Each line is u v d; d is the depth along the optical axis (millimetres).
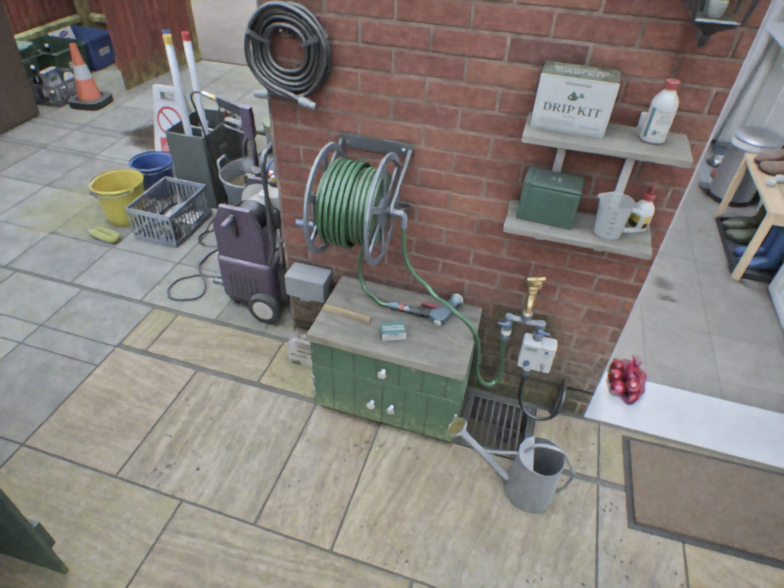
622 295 1927
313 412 2347
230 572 1837
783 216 2809
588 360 2165
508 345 2248
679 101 1486
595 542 1947
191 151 3317
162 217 3095
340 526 1972
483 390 2467
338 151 1792
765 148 3447
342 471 2135
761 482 2124
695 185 3956
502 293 2088
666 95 1384
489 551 1912
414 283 2194
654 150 1433
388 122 1791
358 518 1992
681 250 3330
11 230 3322
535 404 2413
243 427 2280
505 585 1827
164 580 1813
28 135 4315
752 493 2087
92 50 5320
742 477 2139
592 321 2038
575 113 1463
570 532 1971
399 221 2028
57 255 3144
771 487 2109
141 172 3476
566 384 2209
